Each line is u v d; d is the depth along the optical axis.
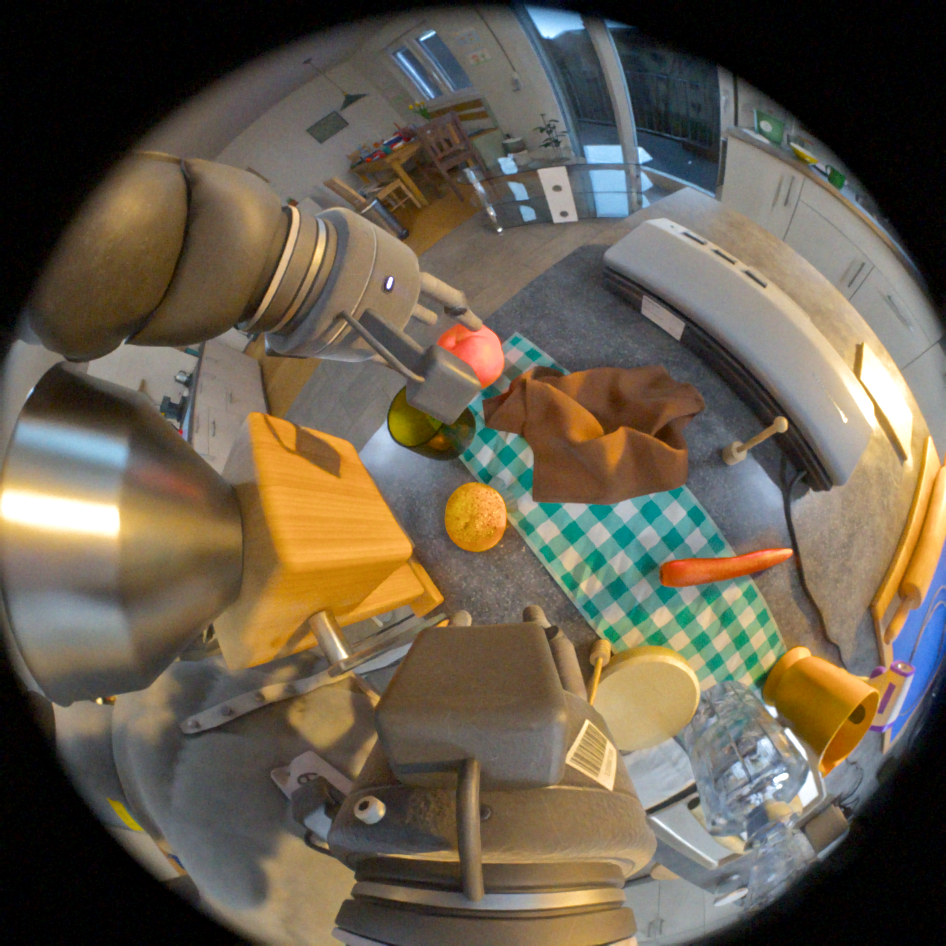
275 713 0.140
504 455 0.321
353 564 0.118
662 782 0.188
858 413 0.092
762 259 0.176
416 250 1.736
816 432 0.131
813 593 0.157
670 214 0.238
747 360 0.170
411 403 0.107
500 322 0.340
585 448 0.248
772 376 0.153
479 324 0.210
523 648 0.053
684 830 0.144
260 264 0.055
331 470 0.144
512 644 0.055
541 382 0.272
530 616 0.159
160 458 0.054
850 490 0.137
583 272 0.298
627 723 0.208
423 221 1.790
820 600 0.150
